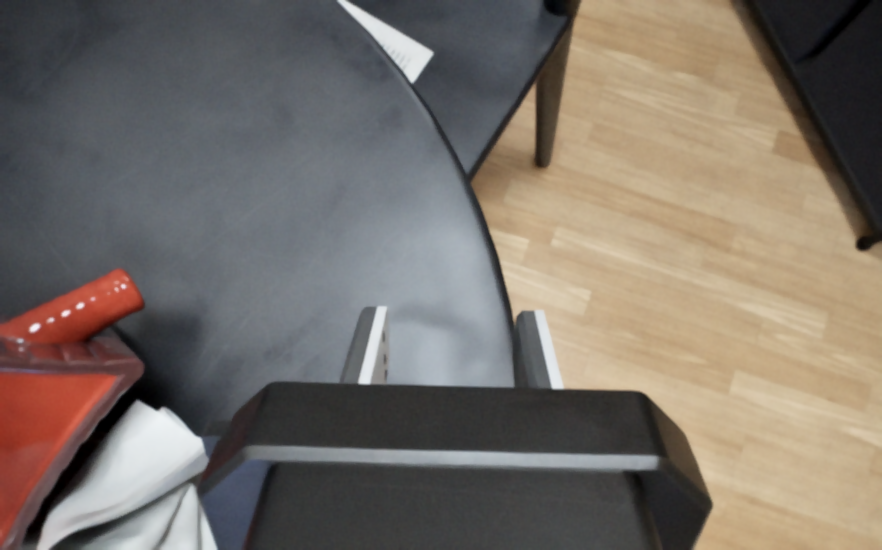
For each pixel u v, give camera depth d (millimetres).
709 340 1062
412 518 120
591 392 147
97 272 331
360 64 343
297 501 123
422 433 135
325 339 324
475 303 325
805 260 1077
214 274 329
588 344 1066
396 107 339
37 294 330
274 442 133
